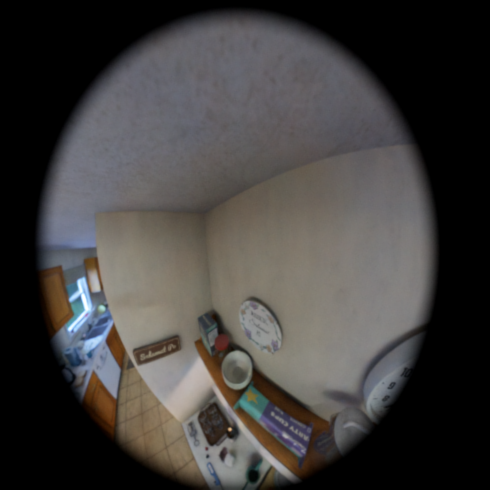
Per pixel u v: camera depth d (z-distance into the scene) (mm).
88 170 62
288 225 224
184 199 328
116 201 193
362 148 77
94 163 62
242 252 356
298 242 210
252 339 326
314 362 176
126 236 289
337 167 124
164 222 409
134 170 127
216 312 593
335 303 152
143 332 322
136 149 91
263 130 108
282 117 85
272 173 218
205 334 435
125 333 260
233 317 448
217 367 381
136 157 104
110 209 217
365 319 101
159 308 391
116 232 257
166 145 109
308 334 196
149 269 365
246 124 100
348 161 106
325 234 164
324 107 56
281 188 224
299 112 73
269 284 282
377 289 89
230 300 450
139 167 127
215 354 450
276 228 249
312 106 60
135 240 318
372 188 84
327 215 156
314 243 183
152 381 302
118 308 253
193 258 529
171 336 423
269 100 67
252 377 330
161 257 406
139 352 278
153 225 372
